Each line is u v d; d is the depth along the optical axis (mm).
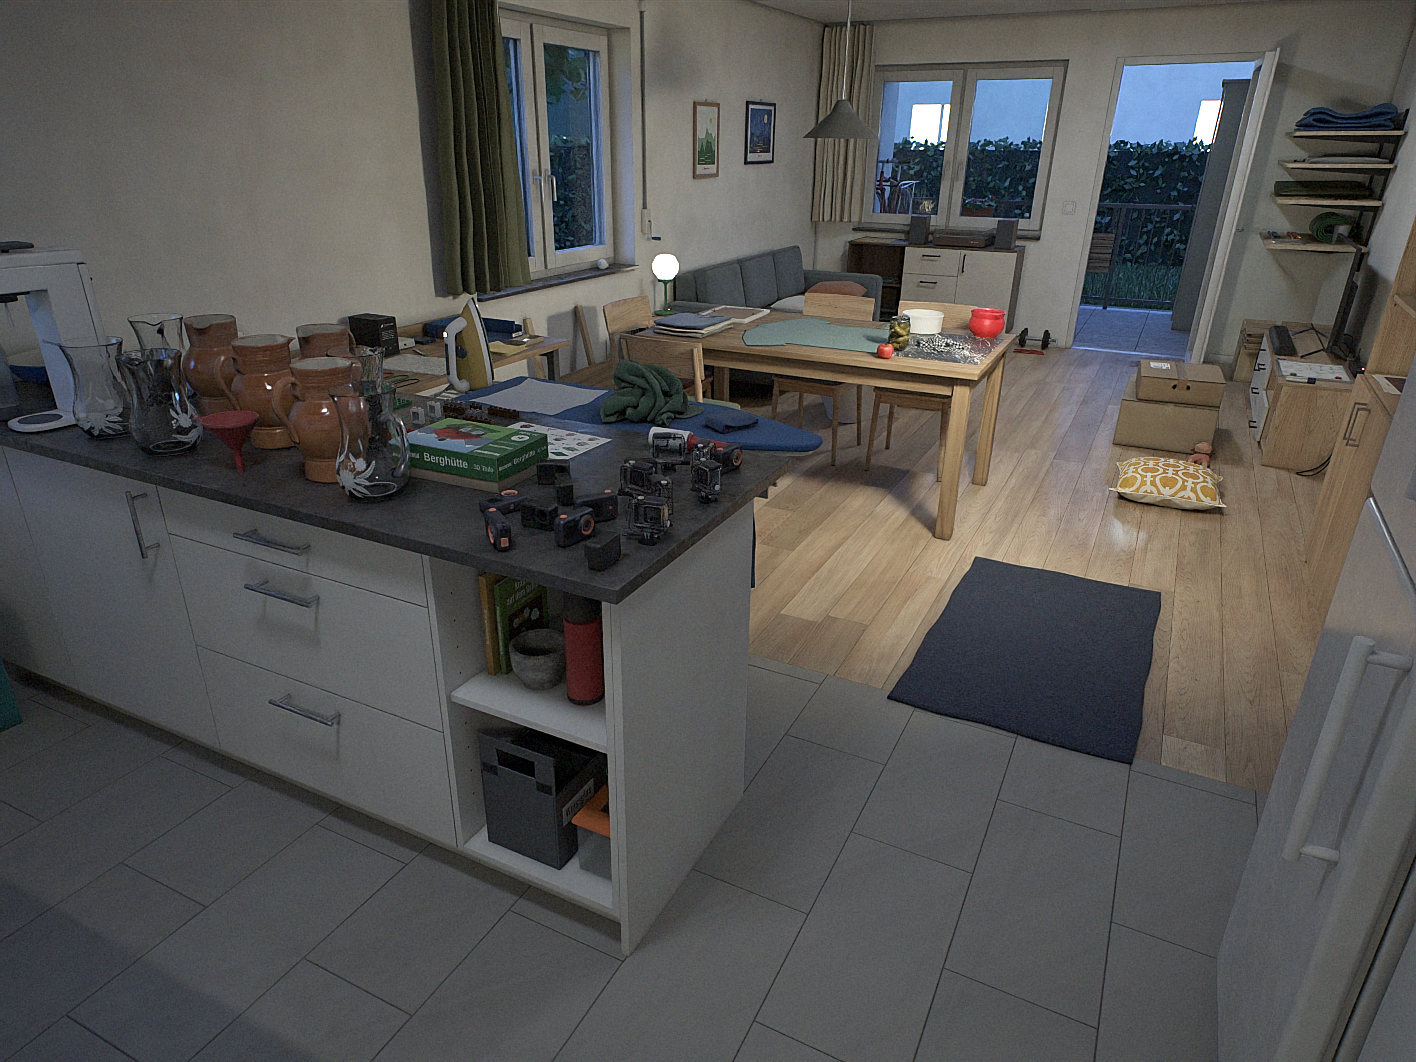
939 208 7890
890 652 3111
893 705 2821
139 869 2173
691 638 1914
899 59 7506
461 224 4083
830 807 2388
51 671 2709
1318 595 3335
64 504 2338
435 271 4181
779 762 2557
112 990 1872
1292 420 4818
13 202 2664
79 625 2532
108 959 1941
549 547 1700
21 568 2564
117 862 2193
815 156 7966
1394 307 3387
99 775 2484
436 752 2003
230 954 1951
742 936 2002
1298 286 6834
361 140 3686
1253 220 6815
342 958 1942
